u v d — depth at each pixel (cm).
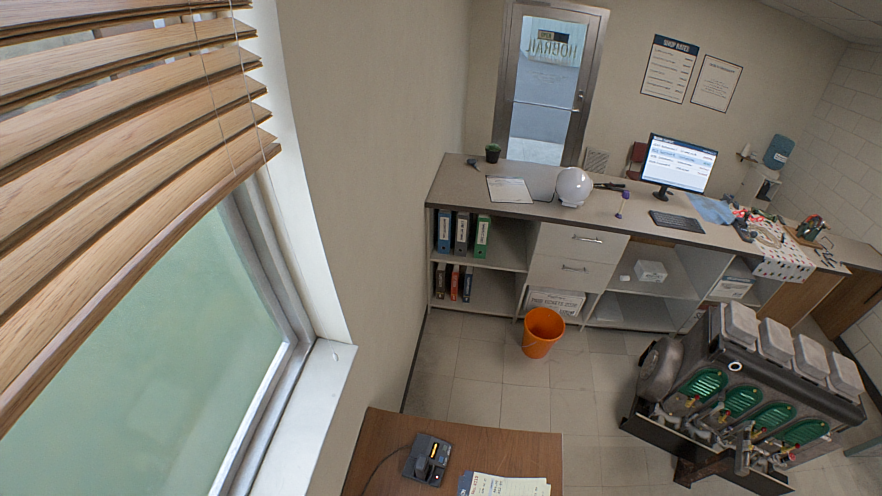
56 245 16.5
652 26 229.7
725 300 179.0
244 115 38.1
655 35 233.9
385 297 114.7
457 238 189.4
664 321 213.5
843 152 195.3
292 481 56.6
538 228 169.2
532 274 187.6
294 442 63.3
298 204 55.9
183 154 28.9
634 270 202.6
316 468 60.5
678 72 251.0
